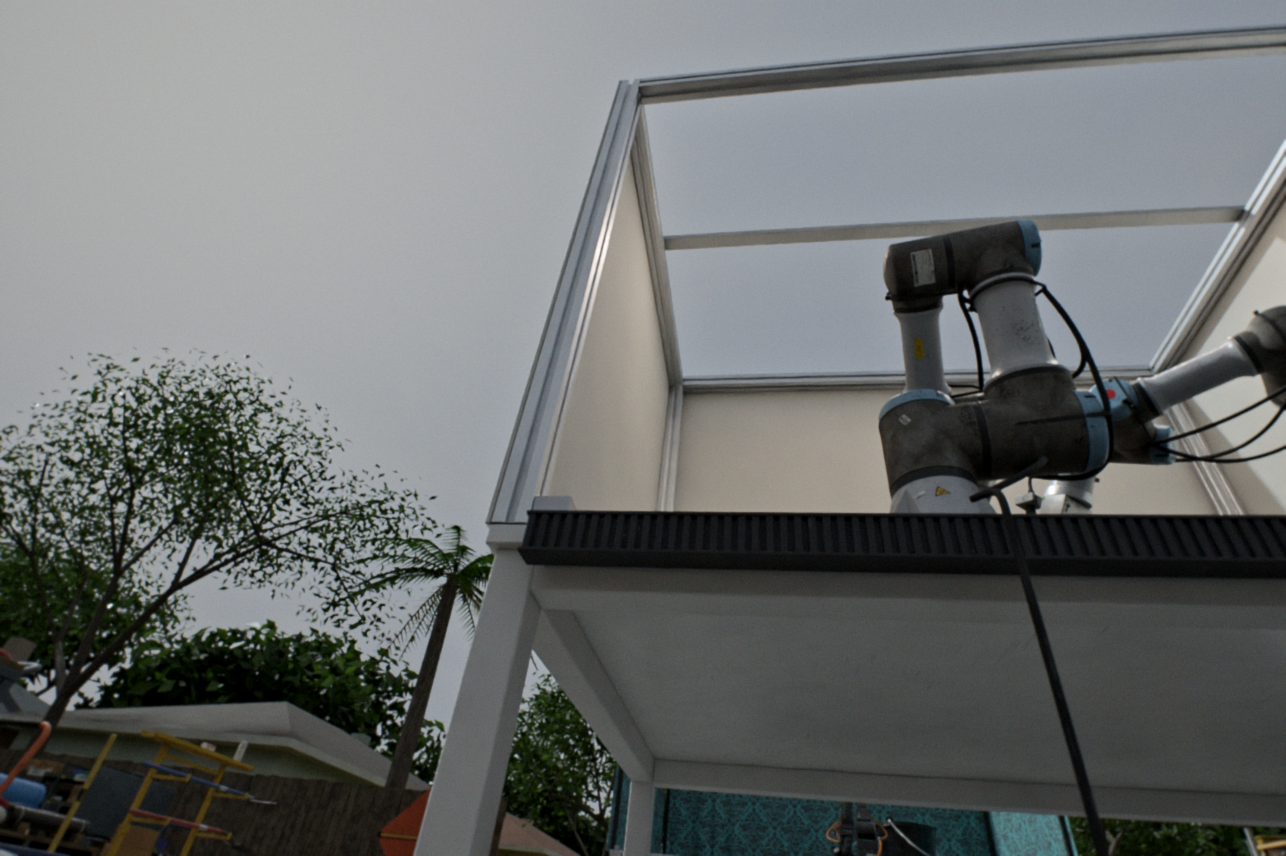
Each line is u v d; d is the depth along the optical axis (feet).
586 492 3.366
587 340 3.427
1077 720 2.925
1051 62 3.921
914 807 12.431
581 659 2.586
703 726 3.550
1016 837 10.578
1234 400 4.959
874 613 1.913
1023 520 1.797
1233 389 4.968
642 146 4.609
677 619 2.443
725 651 2.651
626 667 2.917
